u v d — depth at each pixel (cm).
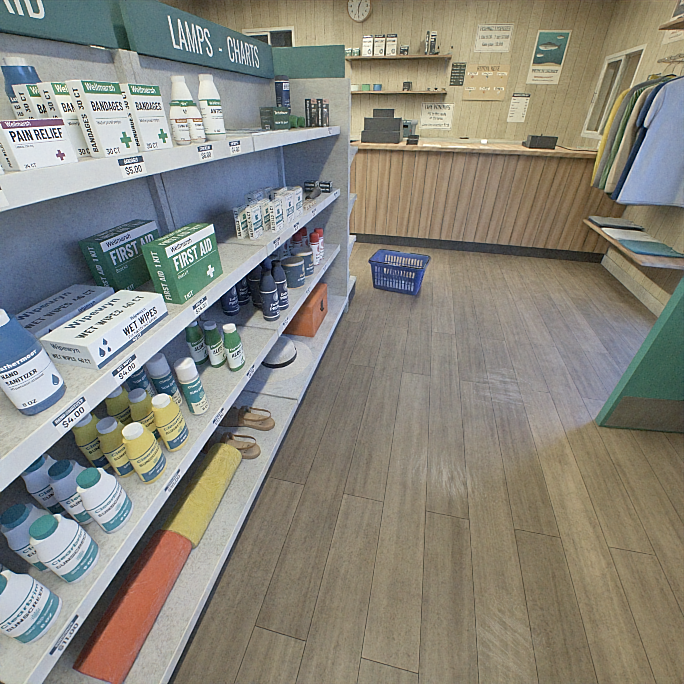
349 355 191.2
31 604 47.4
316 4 388.6
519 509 116.9
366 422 150.2
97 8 72.8
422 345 199.6
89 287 69.6
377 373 178.2
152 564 81.0
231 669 81.9
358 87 427.7
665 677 79.2
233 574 99.9
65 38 67.6
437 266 301.0
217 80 123.1
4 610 44.0
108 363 56.4
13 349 41.9
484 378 175.1
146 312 63.7
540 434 144.5
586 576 99.0
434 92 396.1
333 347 197.5
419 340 203.9
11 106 58.4
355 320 222.9
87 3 70.5
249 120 149.0
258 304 136.6
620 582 97.3
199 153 68.6
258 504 118.4
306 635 87.9
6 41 60.0
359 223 342.1
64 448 79.9
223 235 114.8
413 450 137.8
